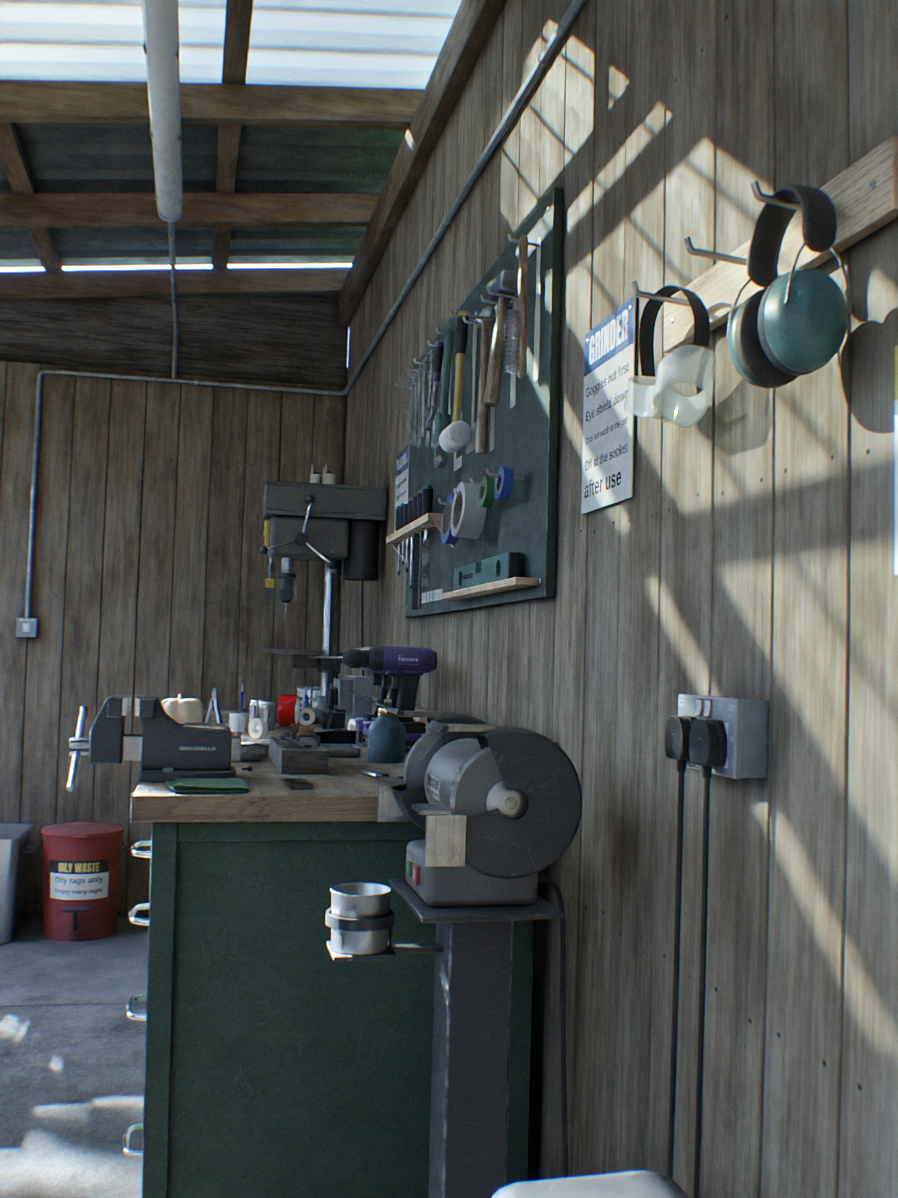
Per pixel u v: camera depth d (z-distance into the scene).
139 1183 2.240
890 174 0.967
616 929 1.579
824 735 1.078
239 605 4.671
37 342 4.555
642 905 1.492
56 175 3.761
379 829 1.801
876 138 1.025
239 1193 1.734
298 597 4.729
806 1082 1.079
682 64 1.463
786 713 1.150
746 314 1.051
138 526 4.587
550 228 1.946
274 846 1.773
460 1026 1.453
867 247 1.035
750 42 1.276
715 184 1.360
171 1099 1.717
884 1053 0.960
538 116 2.120
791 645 1.146
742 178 1.288
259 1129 1.747
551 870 1.873
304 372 4.812
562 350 1.923
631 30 1.650
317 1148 1.767
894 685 0.973
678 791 1.268
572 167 1.905
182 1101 1.721
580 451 1.812
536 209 2.035
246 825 1.751
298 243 4.613
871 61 1.035
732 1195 1.212
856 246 1.054
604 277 1.734
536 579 1.940
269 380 4.775
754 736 1.180
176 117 2.710
